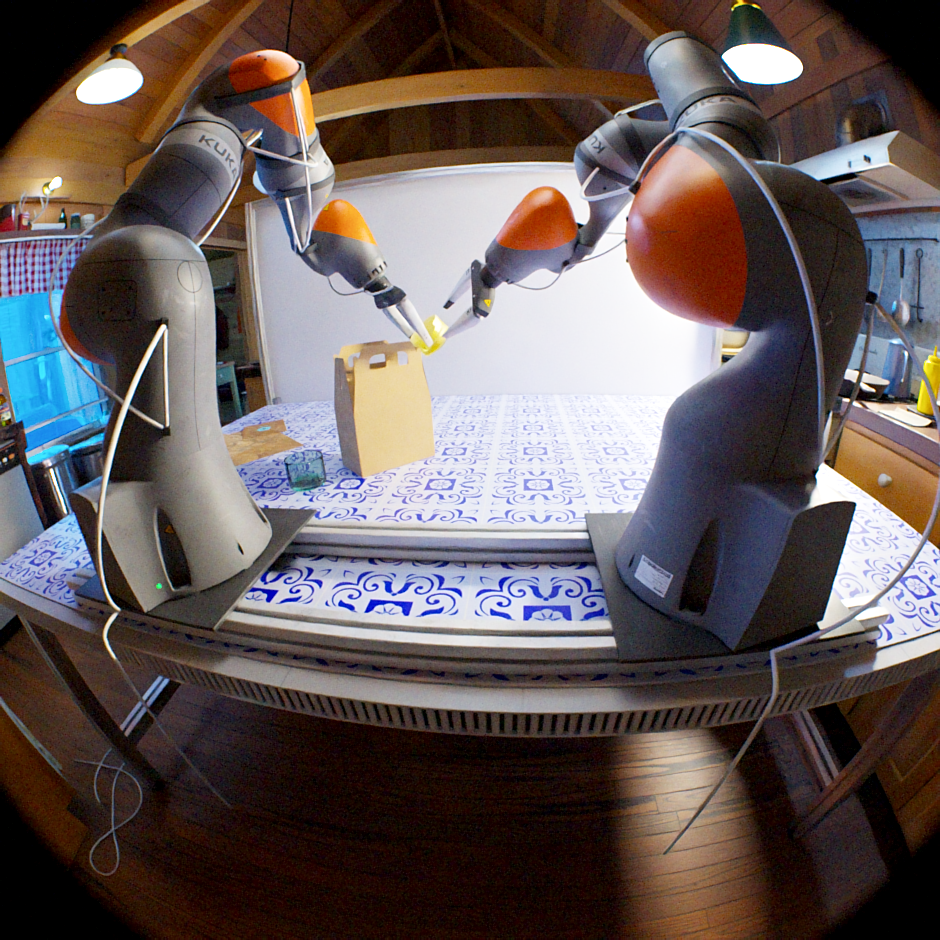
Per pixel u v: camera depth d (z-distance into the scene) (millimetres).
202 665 391
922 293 977
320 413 1444
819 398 281
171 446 410
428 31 3729
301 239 743
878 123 842
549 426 1177
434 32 3825
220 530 466
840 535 300
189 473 434
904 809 460
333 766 975
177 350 380
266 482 873
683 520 383
